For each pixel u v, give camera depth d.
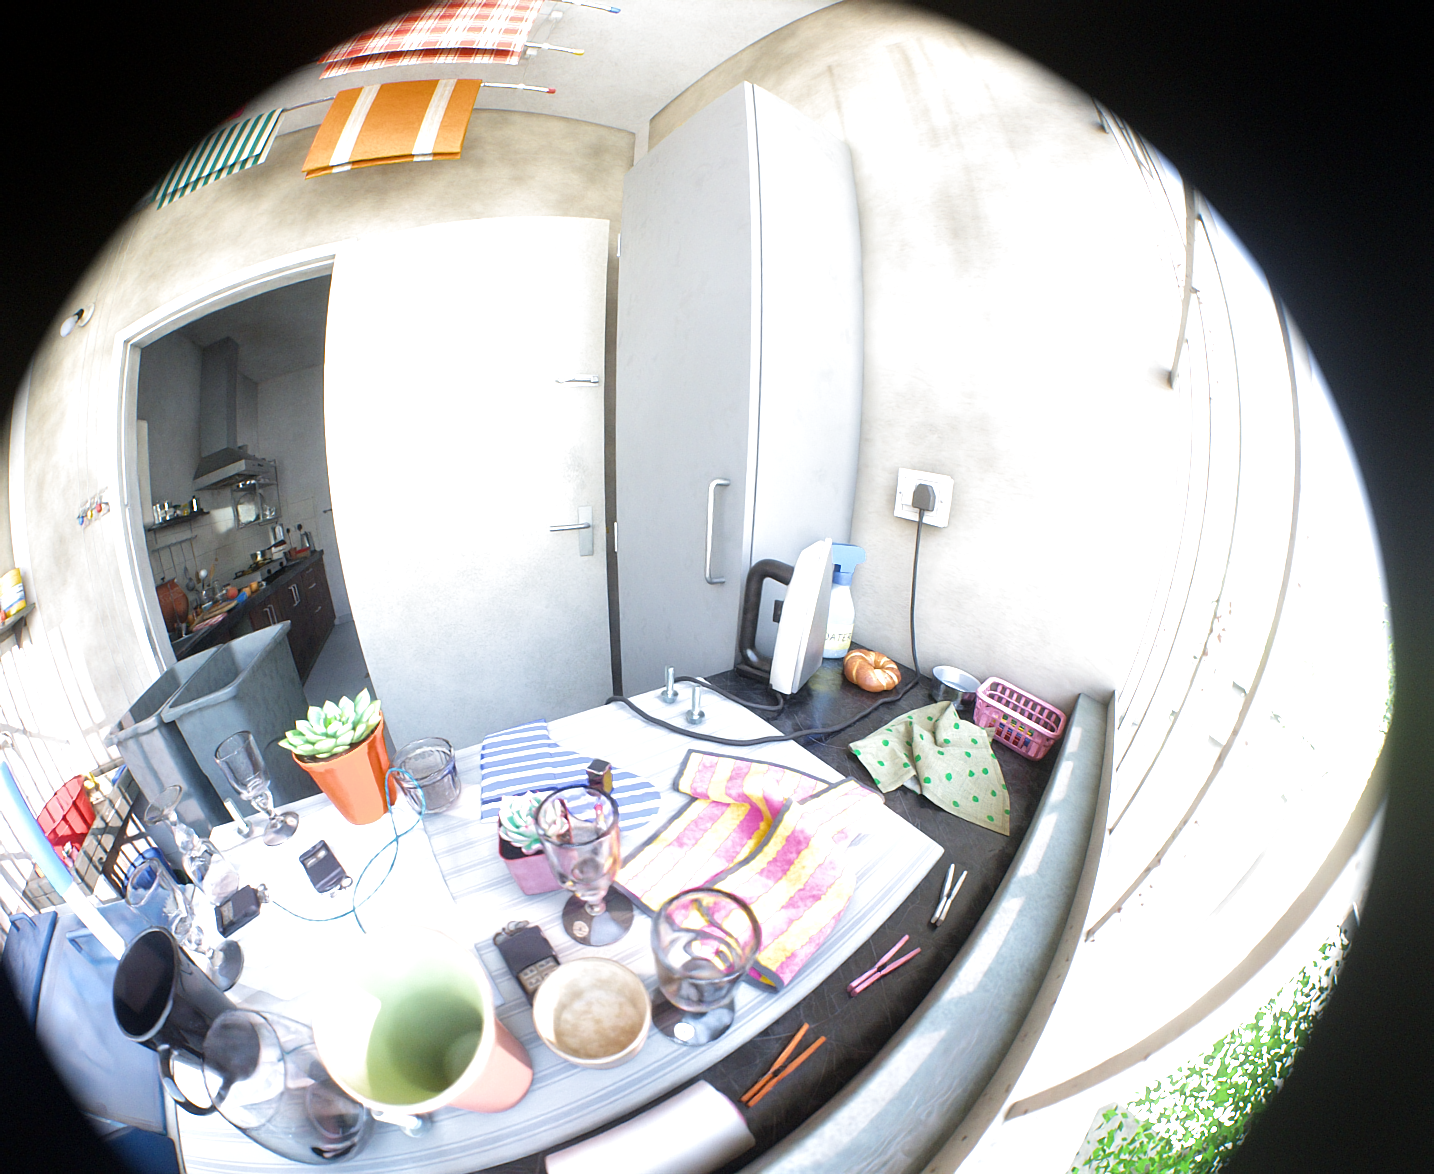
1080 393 0.281
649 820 0.373
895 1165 0.075
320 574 3.004
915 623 0.673
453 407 0.877
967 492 0.510
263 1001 0.150
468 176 0.495
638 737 0.489
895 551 0.665
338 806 0.310
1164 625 0.214
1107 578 0.352
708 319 0.490
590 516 1.186
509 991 0.223
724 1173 0.129
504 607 1.224
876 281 0.450
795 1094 0.172
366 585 1.009
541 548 1.182
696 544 0.701
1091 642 0.398
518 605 1.239
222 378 1.052
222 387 1.090
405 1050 0.131
